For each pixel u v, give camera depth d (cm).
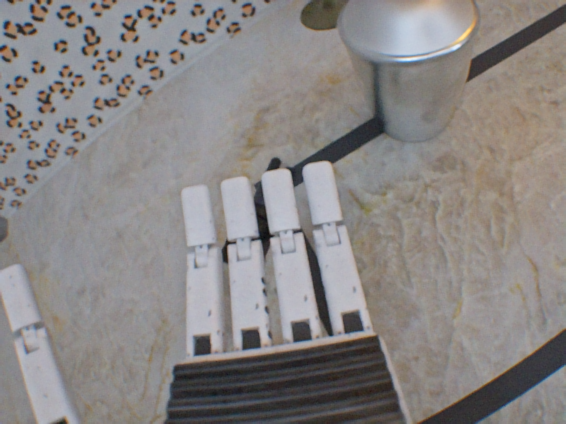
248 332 13.6
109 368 28.7
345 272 13.5
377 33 17.6
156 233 32.5
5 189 41.9
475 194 22.9
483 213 22.2
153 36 35.9
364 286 23.5
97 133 42.9
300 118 31.3
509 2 27.6
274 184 15.3
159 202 33.9
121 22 32.8
